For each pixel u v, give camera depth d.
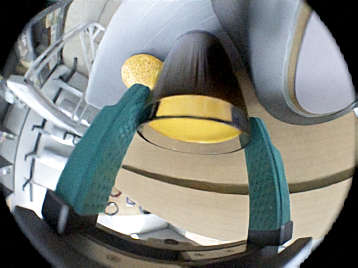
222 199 0.077
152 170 0.150
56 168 0.747
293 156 0.053
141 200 0.135
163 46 0.109
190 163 0.117
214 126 0.069
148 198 0.128
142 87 0.059
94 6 0.336
